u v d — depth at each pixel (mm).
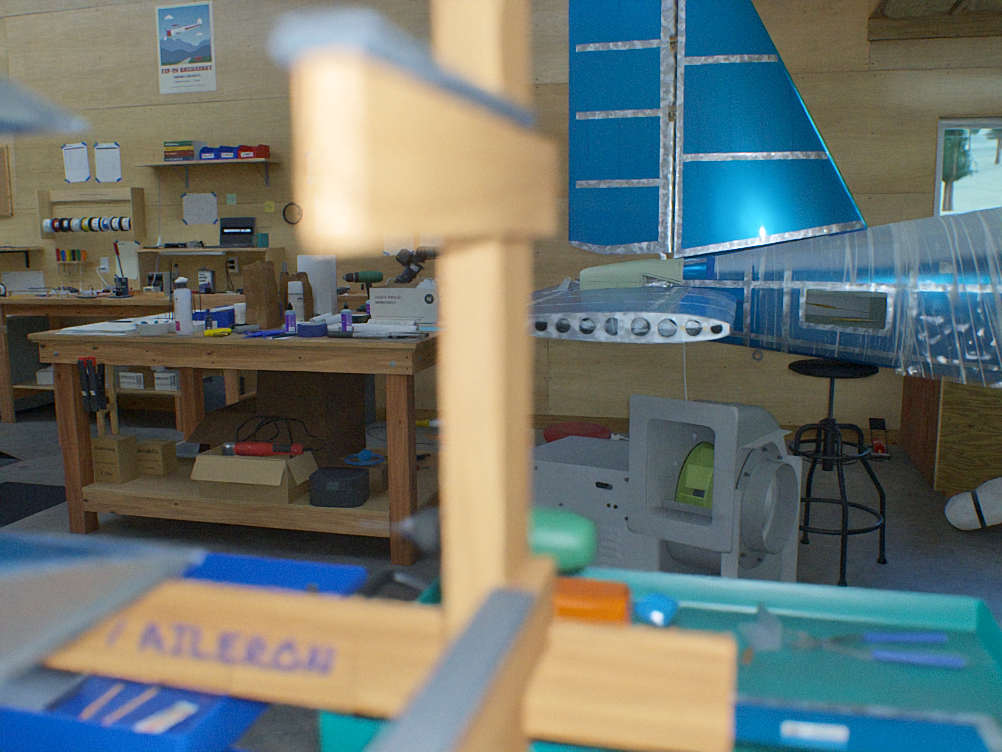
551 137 5820
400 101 349
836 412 5642
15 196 6909
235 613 740
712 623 1141
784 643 1082
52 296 6355
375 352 3508
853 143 5373
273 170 6333
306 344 3543
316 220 317
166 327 3788
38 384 6474
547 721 685
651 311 2527
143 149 6564
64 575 530
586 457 3303
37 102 581
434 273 6158
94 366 3832
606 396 5994
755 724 896
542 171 595
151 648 768
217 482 3820
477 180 453
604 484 3445
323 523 3728
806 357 5636
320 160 313
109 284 6815
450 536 604
